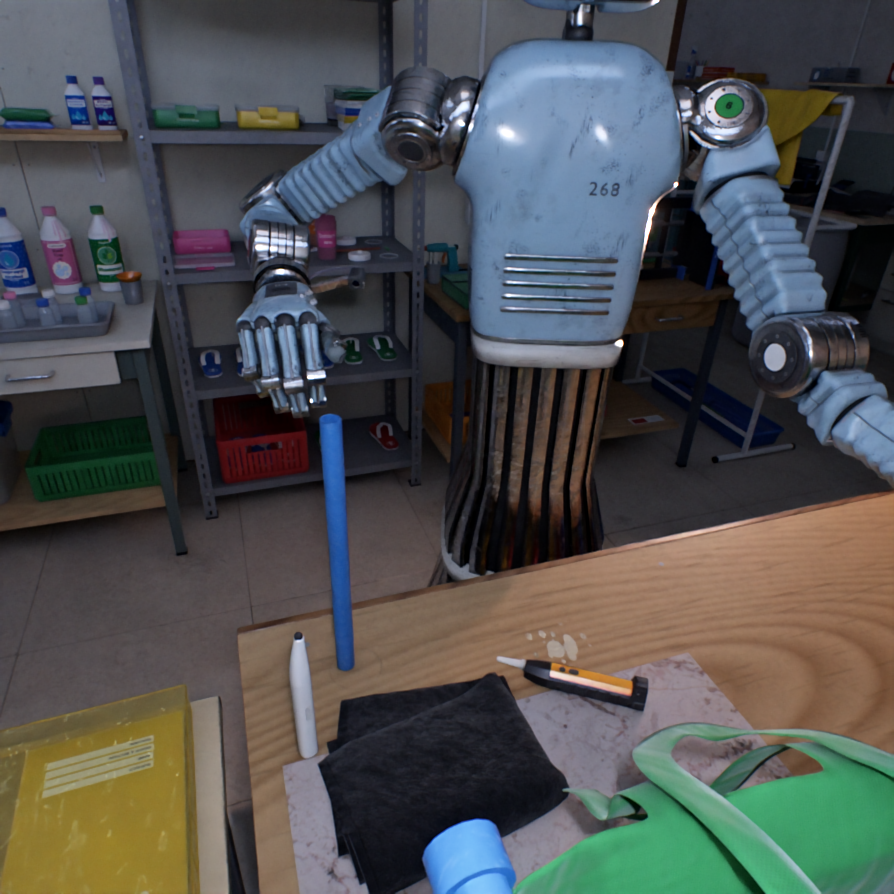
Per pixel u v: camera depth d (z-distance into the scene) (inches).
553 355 35.53
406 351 93.97
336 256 82.23
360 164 34.84
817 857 12.96
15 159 76.24
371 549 84.74
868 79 165.00
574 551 41.32
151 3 73.51
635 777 25.92
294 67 81.03
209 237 84.62
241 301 92.59
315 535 86.91
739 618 33.97
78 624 71.75
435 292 86.08
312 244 86.81
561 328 35.57
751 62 198.27
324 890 21.97
